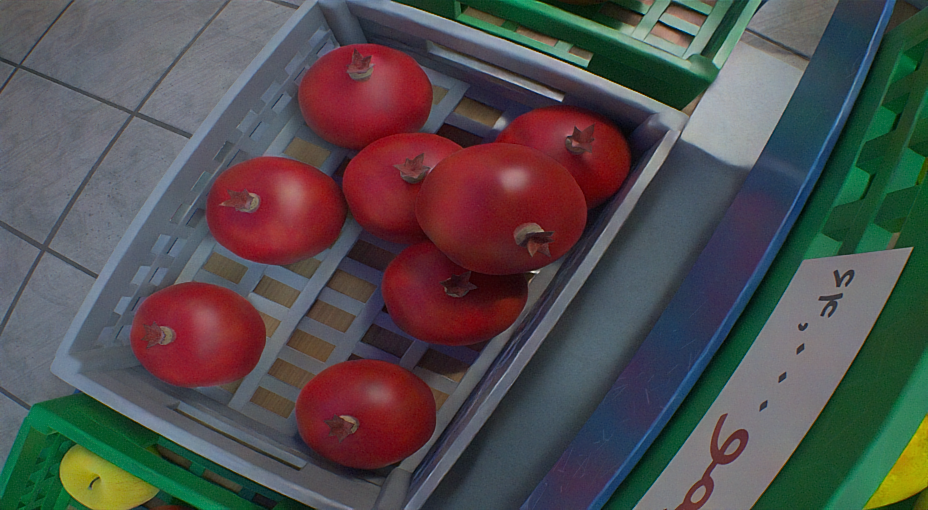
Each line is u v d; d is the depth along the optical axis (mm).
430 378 444
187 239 428
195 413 406
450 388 444
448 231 319
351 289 453
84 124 912
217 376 382
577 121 378
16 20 926
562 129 376
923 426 130
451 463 347
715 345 177
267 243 379
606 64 400
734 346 175
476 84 453
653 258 780
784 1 922
